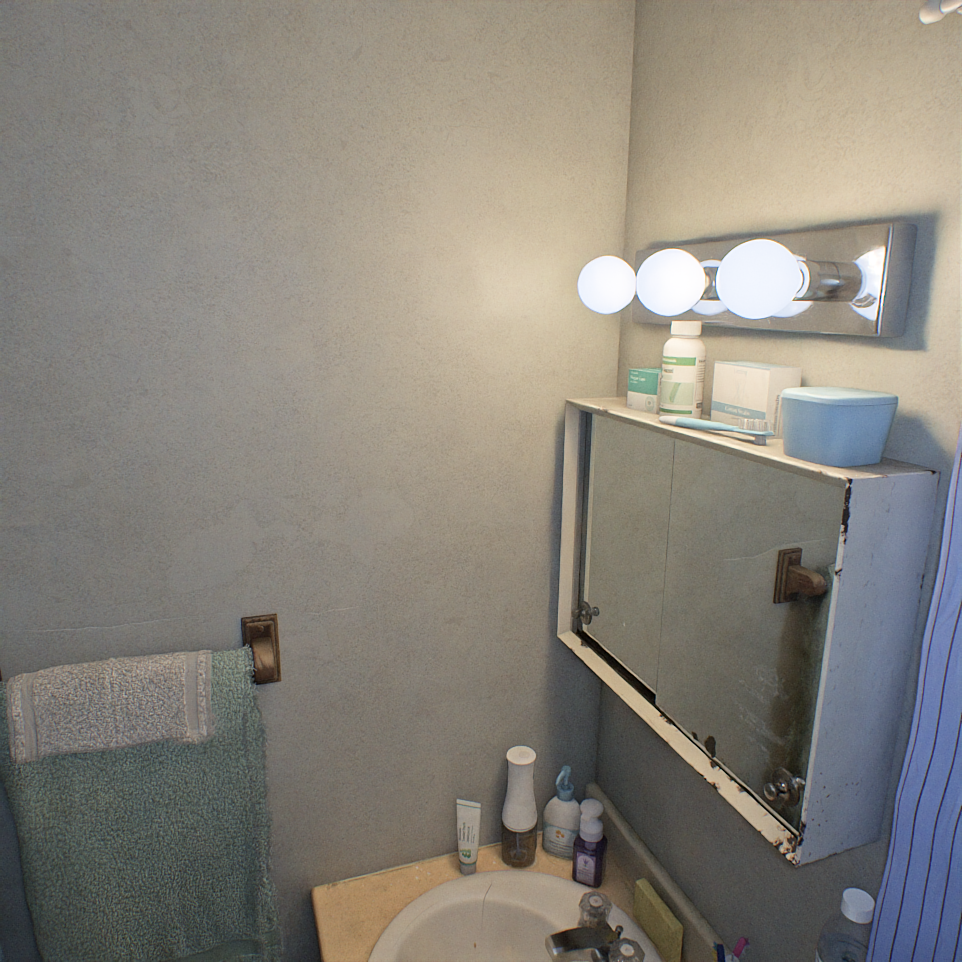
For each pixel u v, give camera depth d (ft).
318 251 3.540
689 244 3.327
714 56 3.238
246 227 3.408
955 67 2.194
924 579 2.433
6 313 3.157
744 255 2.394
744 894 3.448
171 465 3.530
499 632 4.361
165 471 3.527
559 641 4.521
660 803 4.114
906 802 2.096
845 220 2.635
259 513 3.725
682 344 3.173
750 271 2.373
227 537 3.697
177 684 3.435
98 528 3.481
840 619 2.338
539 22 3.648
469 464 4.056
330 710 4.103
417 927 4.041
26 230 3.114
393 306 3.721
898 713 2.544
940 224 2.286
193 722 3.483
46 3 2.957
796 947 3.128
